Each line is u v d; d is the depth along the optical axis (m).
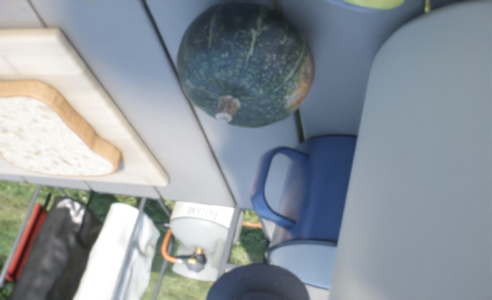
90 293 1.809
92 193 2.373
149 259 2.028
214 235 1.895
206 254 2.034
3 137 0.455
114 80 0.395
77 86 0.391
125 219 1.945
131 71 0.381
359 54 0.319
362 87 0.343
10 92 0.396
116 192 0.566
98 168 0.466
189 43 0.288
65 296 1.983
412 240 0.207
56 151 0.456
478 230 0.198
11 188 2.622
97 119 0.424
